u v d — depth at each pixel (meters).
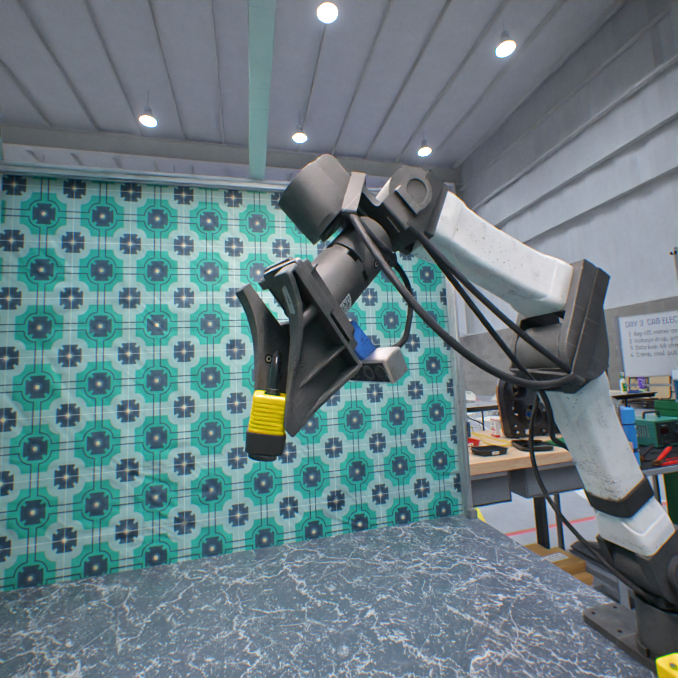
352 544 0.820
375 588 0.650
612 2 10.137
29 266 0.778
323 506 0.872
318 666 0.484
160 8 9.605
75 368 0.778
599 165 10.991
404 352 0.966
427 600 0.608
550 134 12.750
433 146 16.274
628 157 10.145
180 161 14.646
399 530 0.878
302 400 0.306
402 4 9.861
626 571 0.459
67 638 0.565
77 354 0.782
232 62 11.368
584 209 11.276
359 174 0.384
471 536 0.826
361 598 0.623
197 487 0.811
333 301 0.328
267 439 0.296
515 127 14.324
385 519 0.905
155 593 0.673
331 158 0.384
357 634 0.538
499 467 1.586
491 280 0.432
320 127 14.596
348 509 0.886
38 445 0.748
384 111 13.899
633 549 0.439
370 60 11.317
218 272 0.872
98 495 0.764
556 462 1.662
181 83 12.057
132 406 0.797
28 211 0.789
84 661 0.516
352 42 10.913
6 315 0.758
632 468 0.442
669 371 5.617
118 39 10.399
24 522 0.728
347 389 0.917
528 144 13.738
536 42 11.270
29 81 11.642
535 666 0.464
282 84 12.336
